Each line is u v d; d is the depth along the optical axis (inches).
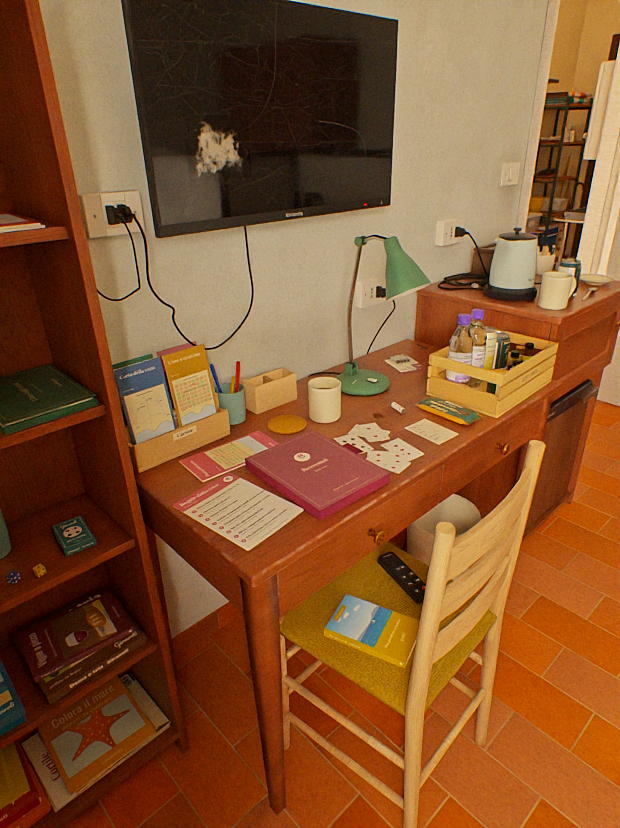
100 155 41.30
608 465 100.21
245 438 50.57
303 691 48.40
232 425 53.22
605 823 48.60
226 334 54.68
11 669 46.01
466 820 48.96
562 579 74.98
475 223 78.67
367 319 68.99
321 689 60.69
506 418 53.88
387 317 66.35
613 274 112.95
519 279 65.28
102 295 41.17
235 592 39.53
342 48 49.90
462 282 74.79
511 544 41.15
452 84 65.78
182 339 51.37
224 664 63.76
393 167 63.40
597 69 222.84
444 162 69.46
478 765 53.18
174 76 40.47
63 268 34.83
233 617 69.37
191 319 51.35
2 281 38.80
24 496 44.95
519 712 57.95
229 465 46.47
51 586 39.18
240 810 49.97
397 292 50.58
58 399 36.58
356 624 45.47
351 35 50.12
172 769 53.29
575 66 227.46
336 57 49.77
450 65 64.47
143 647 47.77
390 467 46.04
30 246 38.00
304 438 48.75
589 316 66.76
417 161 65.91
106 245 43.75
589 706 58.44
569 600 71.62
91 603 49.80
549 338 62.25
